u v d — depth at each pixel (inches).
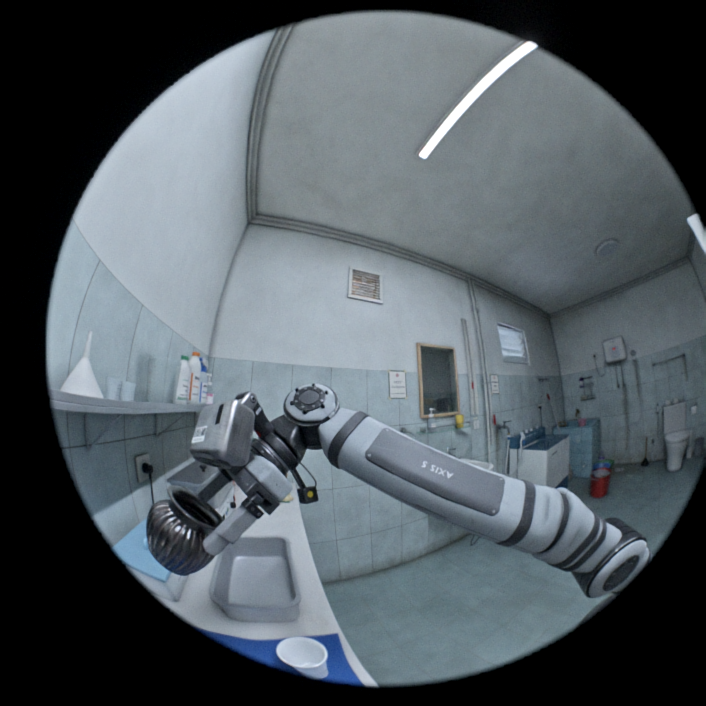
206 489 7.47
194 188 18.25
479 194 48.32
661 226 29.77
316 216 56.57
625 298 78.05
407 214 57.79
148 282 15.16
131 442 11.84
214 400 38.77
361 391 55.71
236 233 44.19
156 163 8.25
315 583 12.16
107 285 8.20
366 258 67.50
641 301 67.89
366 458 9.15
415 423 60.49
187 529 4.25
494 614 19.24
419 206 54.60
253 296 48.42
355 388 55.18
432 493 7.90
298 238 58.03
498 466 72.24
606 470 55.03
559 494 6.82
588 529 4.91
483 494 7.57
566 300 106.20
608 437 80.52
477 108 24.35
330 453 9.65
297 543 18.74
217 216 29.87
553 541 5.28
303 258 57.31
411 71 17.87
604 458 79.05
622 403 76.65
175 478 15.15
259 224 52.91
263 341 47.35
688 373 36.71
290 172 40.31
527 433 78.78
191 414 30.40
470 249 72.64
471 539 54.63
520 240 64.52
